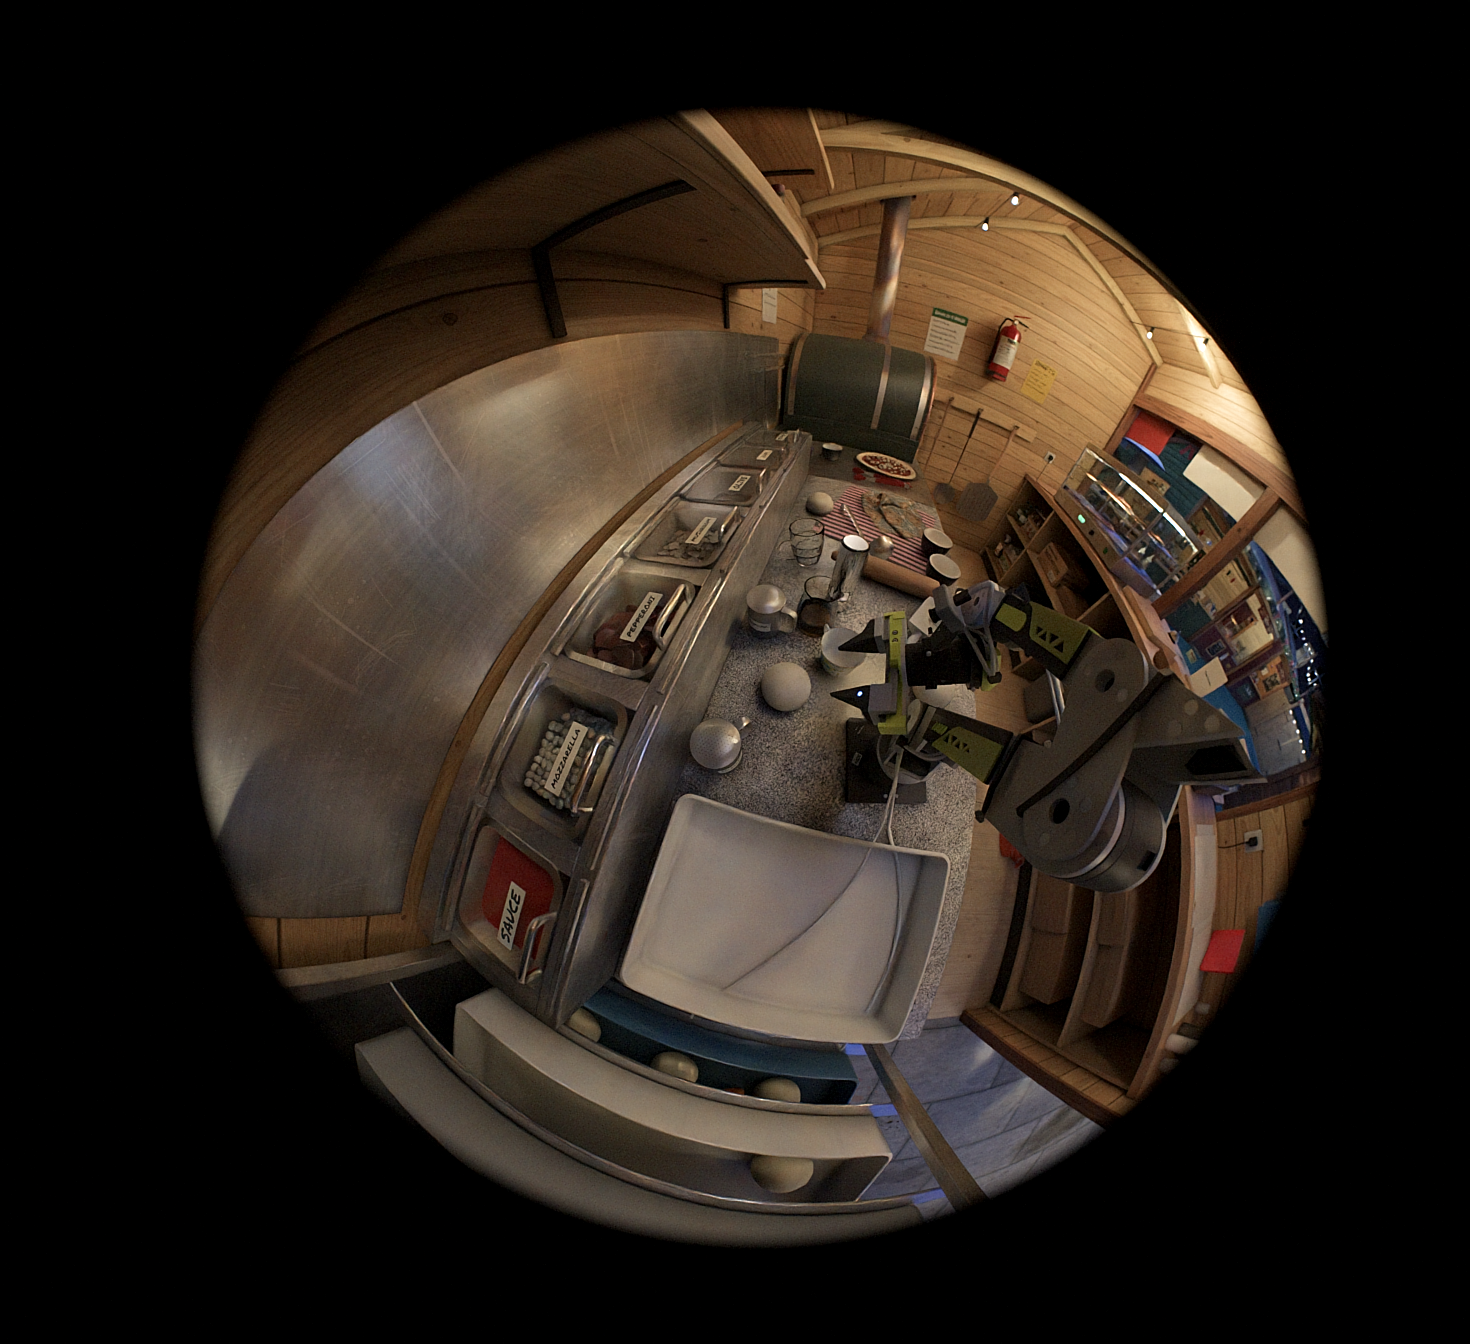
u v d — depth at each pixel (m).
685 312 0.299
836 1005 0.245
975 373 0.940
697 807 0.397
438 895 0.151
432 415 0.095
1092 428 0.737
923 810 0.393
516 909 0.178
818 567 0.647
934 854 0.298
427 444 0.107
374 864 0.102
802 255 0.122
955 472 1.649
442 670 0.211
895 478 0.954
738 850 0.368
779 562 0.652
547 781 0.249
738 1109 0.104
